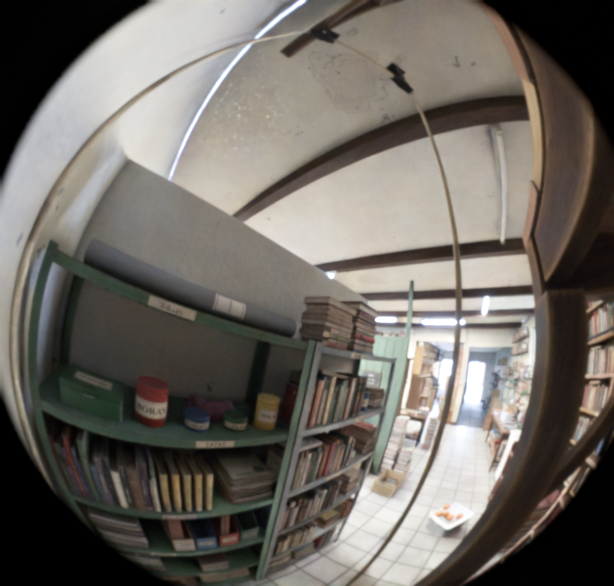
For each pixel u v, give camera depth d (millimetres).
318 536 659
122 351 490
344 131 1077
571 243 83
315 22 360
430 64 461
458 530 564
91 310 411
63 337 295
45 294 198
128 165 480
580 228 62
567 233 83
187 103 619
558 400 84
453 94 577
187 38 150
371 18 289
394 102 781
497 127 581
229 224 855
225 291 836
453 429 4047
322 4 235
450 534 554
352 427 1211
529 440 94
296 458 631
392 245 2299
